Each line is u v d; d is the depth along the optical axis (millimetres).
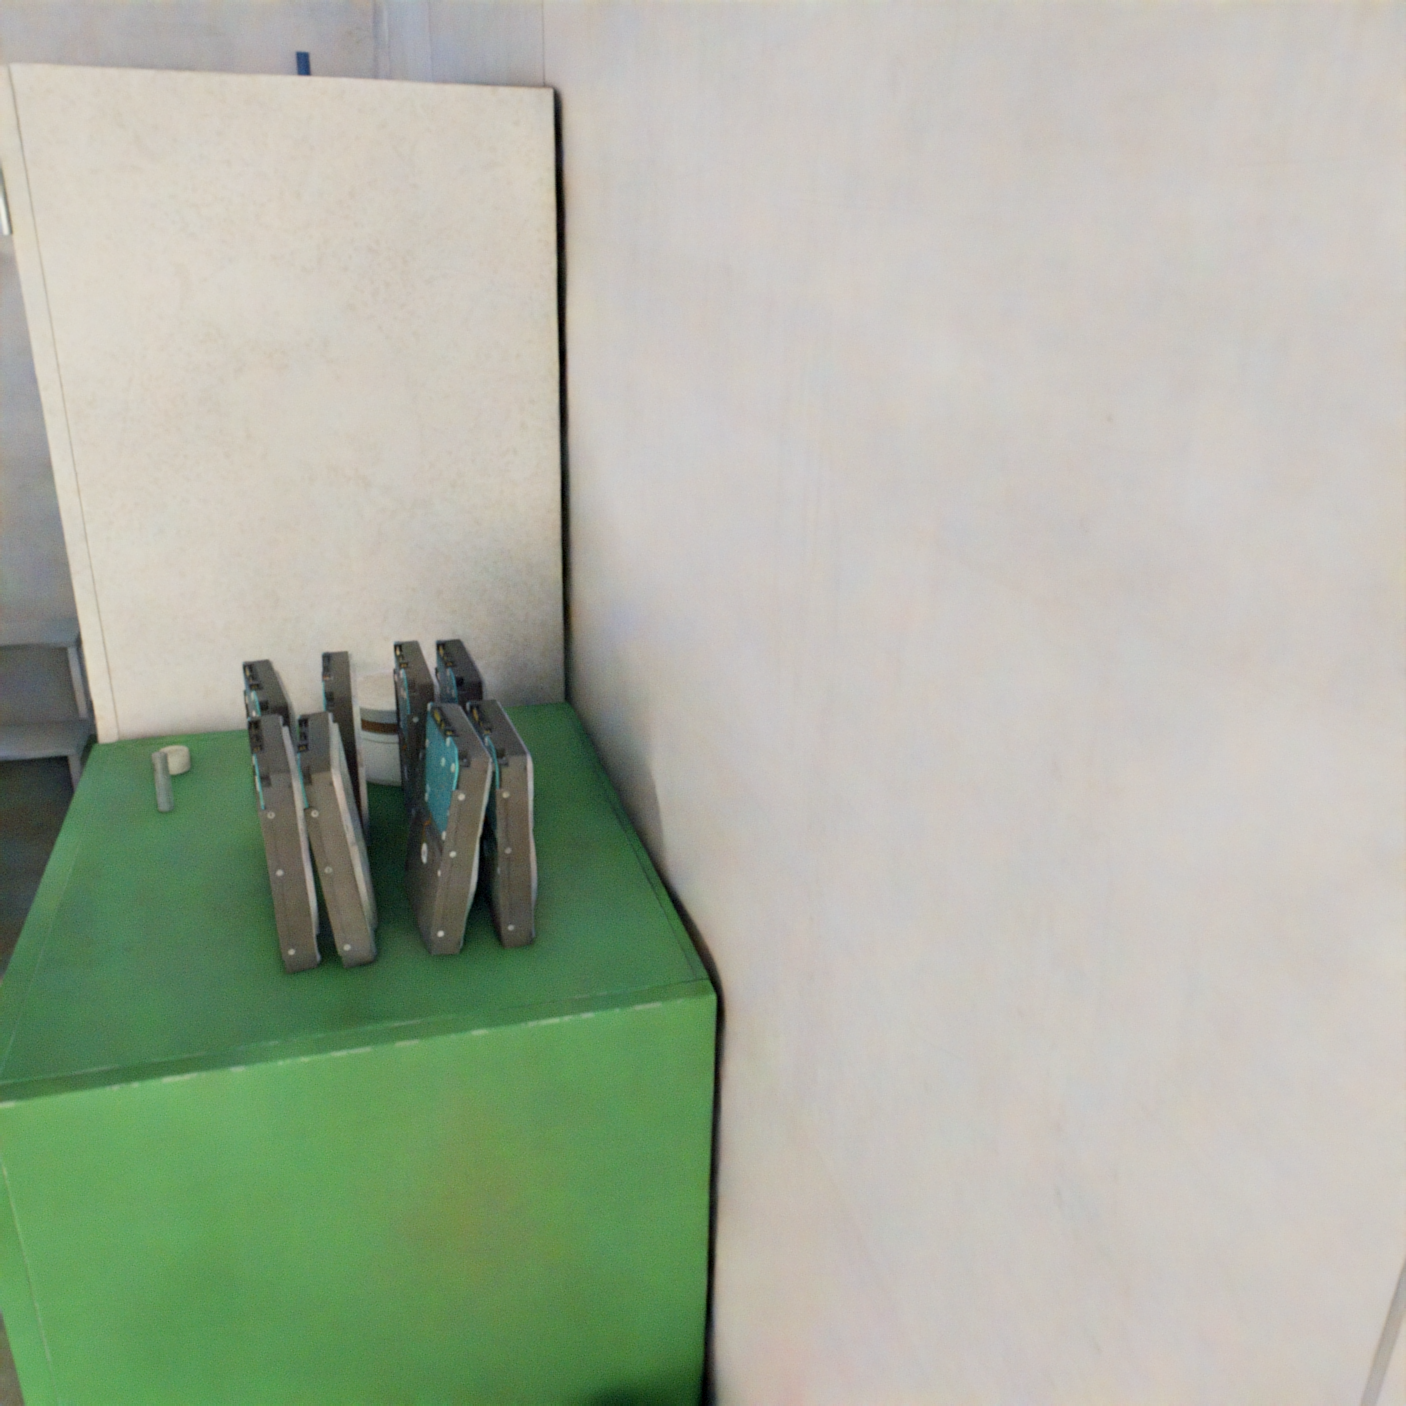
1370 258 276
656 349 873
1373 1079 295
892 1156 583
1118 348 366
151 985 816
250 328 1098
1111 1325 414
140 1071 737
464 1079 790
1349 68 277
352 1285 825
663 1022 817
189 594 1167
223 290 1082
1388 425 275
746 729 746
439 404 1167
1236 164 313
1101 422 377
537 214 1130
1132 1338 403
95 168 1023
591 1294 887
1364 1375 306
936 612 493
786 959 710
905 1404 594
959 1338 529
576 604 1259
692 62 738
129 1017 784
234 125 1039
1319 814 305
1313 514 298
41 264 1039
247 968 836
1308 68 288
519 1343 885
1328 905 304
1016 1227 472
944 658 490
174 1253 777
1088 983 410
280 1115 762
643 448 933
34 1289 759
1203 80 322
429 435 1175
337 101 1053
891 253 505
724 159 696
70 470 1102
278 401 1127
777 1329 789
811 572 621
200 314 1083
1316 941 309
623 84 900
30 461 3825
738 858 784
